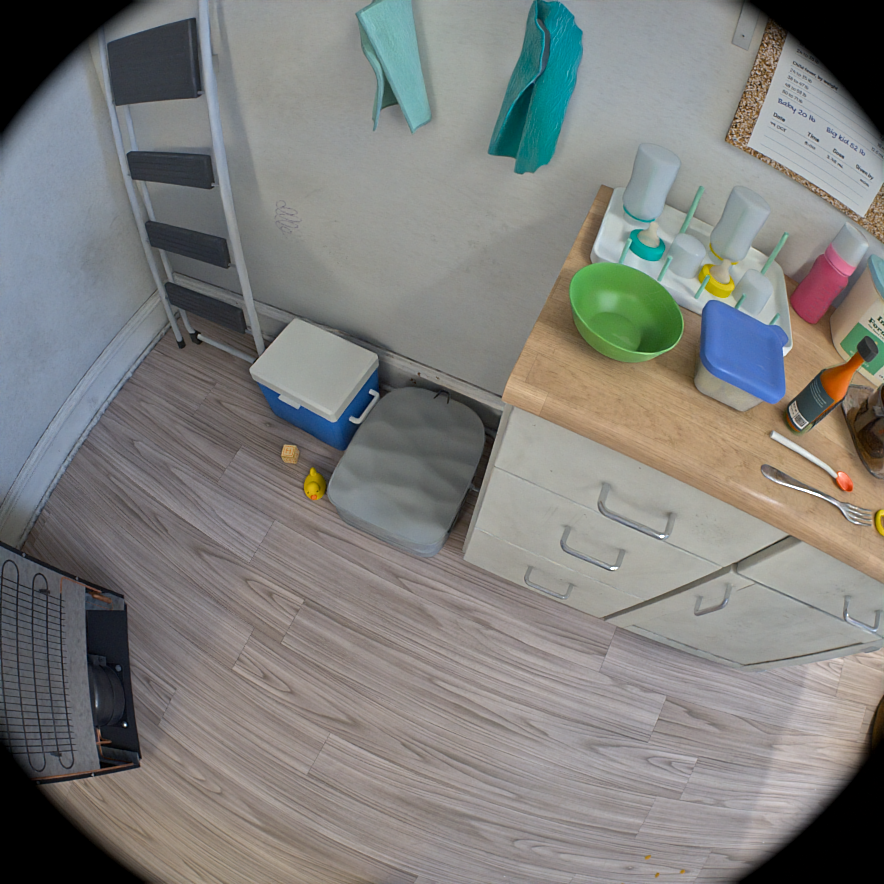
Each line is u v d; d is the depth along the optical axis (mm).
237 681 1064
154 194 1164
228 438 1398
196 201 1124
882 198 373
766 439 443
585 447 510
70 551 1180
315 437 1410
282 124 797
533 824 907
